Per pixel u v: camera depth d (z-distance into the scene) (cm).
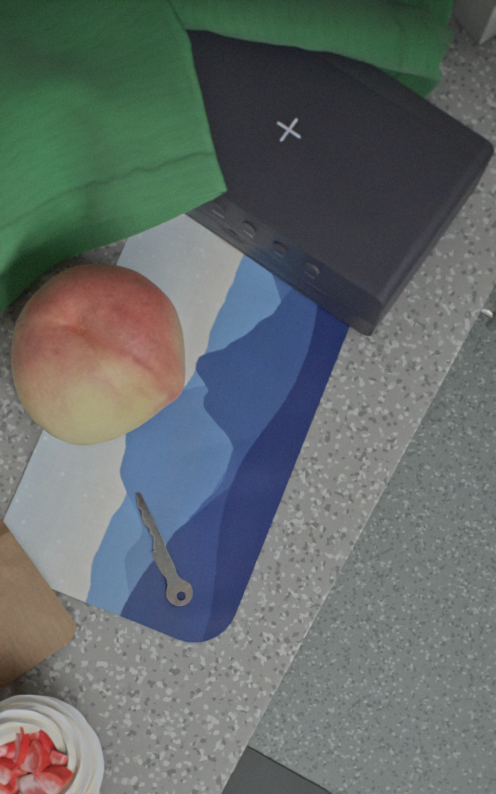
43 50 57.8
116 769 56.3
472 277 61.5
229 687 57.2
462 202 57.8
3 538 57.3
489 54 64.0
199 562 58.1
